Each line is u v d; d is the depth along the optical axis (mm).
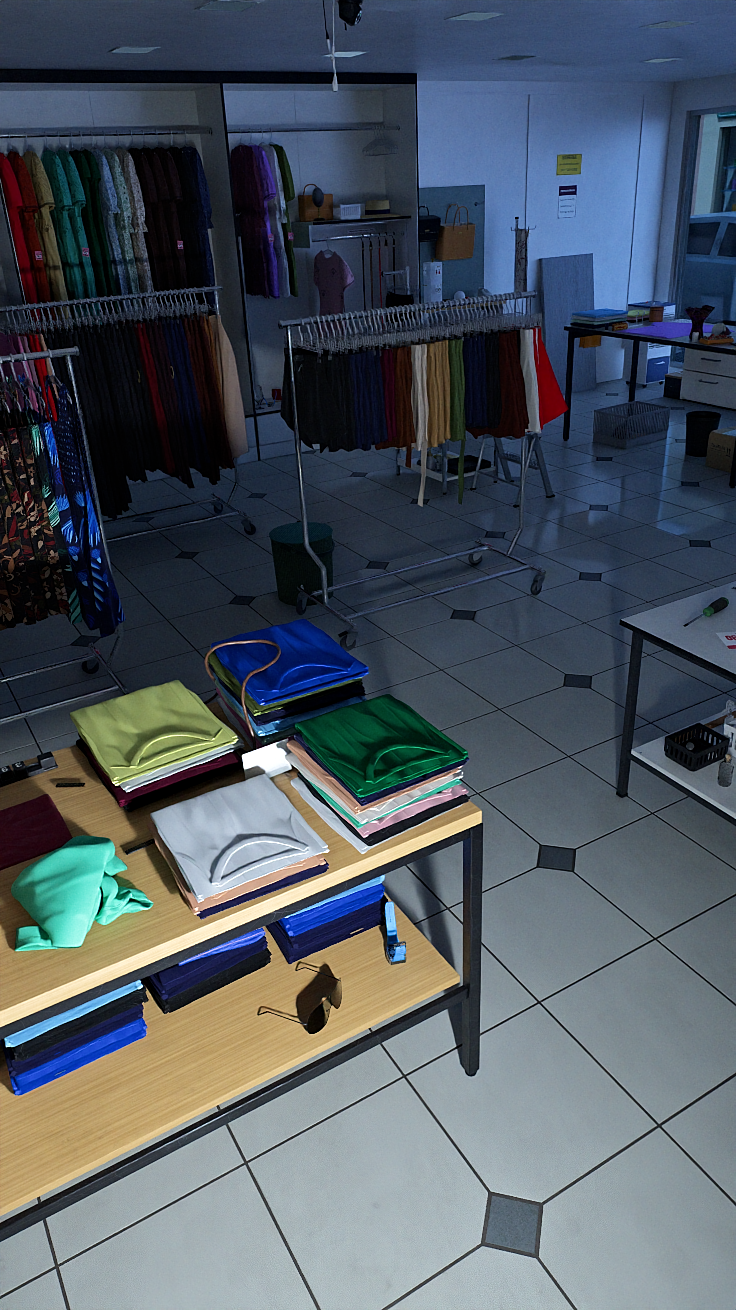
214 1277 1743
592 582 4631
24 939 1496
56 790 1896
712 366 5732
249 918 1569
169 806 1740
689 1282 1697
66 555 3282
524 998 2302
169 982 1894
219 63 5537
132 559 5233
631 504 5691
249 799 1748
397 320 5846
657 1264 1727
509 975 2371
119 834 1755
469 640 4111
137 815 1806
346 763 1683
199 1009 1938
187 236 6215
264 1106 2064
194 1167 1942
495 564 4908
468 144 7416
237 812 1714
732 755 2854
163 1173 1934
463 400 3912
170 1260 1775
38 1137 1690
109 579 3418
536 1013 2259
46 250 5825
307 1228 1817
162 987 1894
